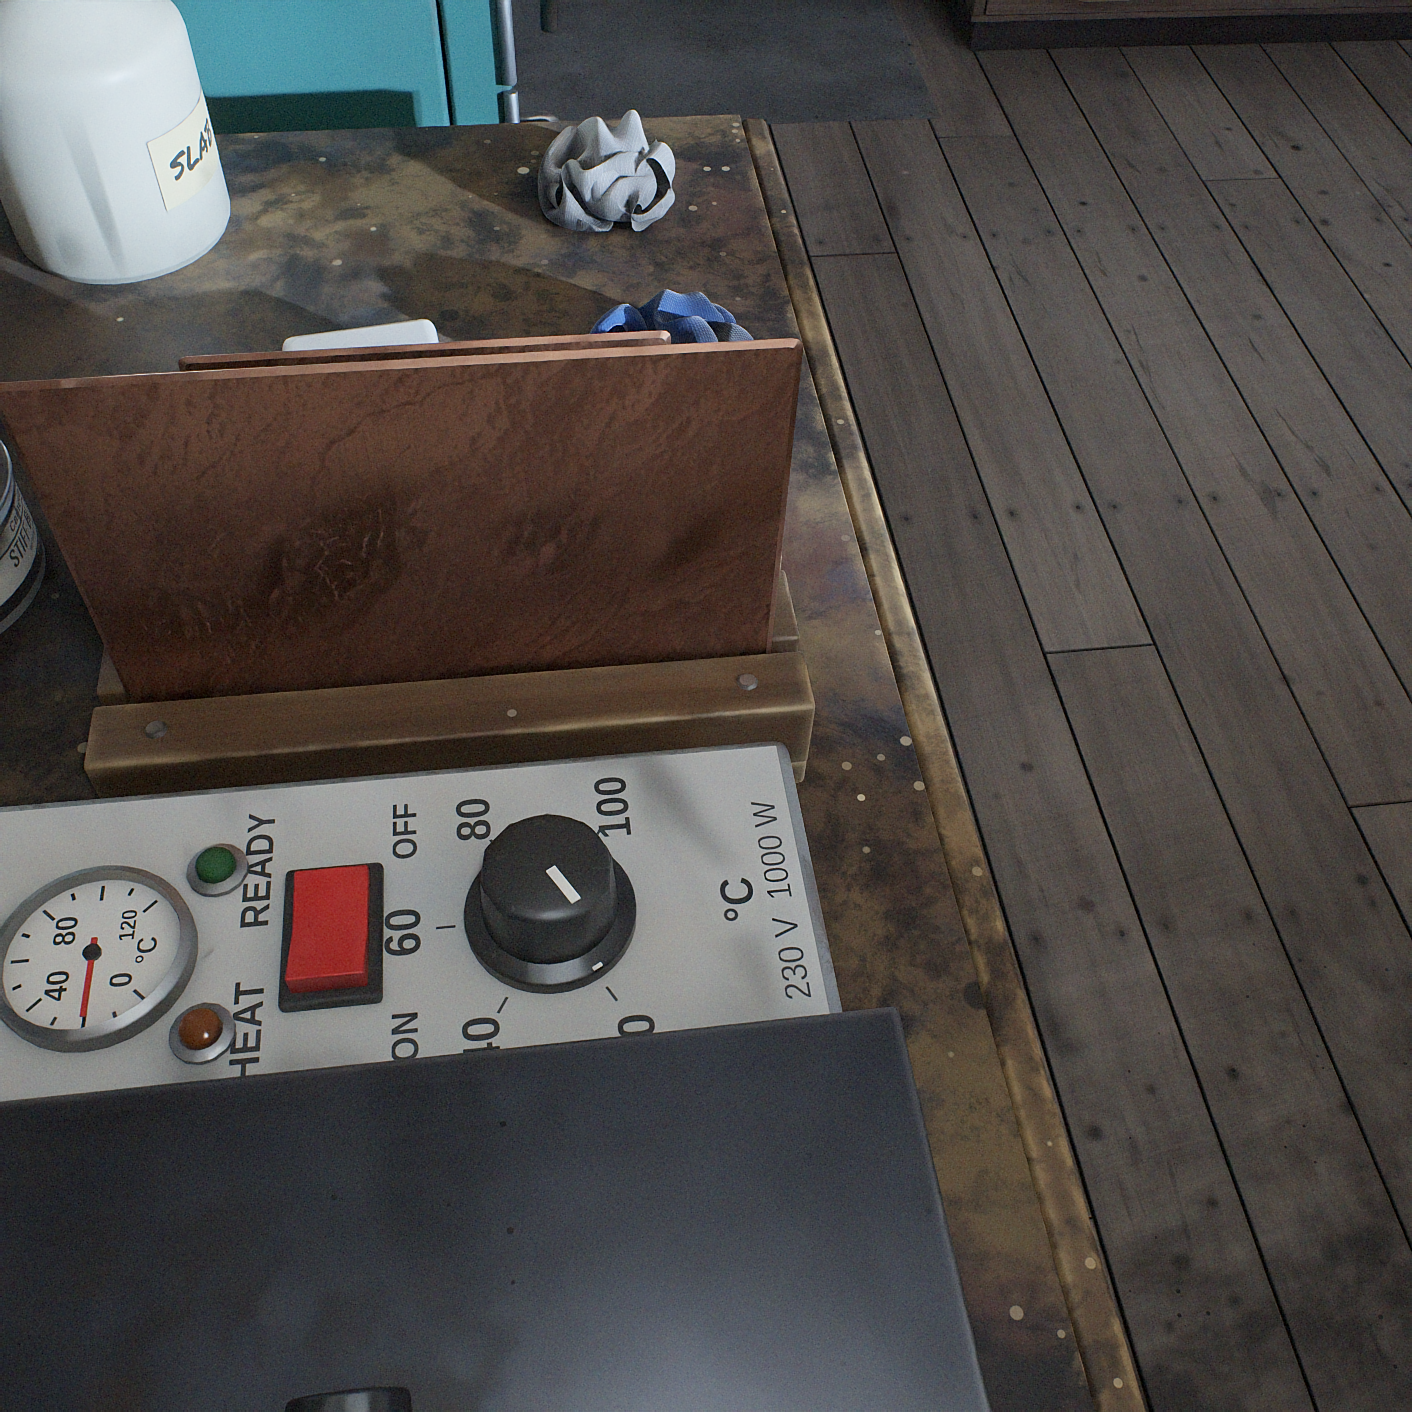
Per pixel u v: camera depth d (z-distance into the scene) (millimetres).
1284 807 1576
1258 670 1701
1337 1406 1191
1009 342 2080
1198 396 2019
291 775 430
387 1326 269
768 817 368
